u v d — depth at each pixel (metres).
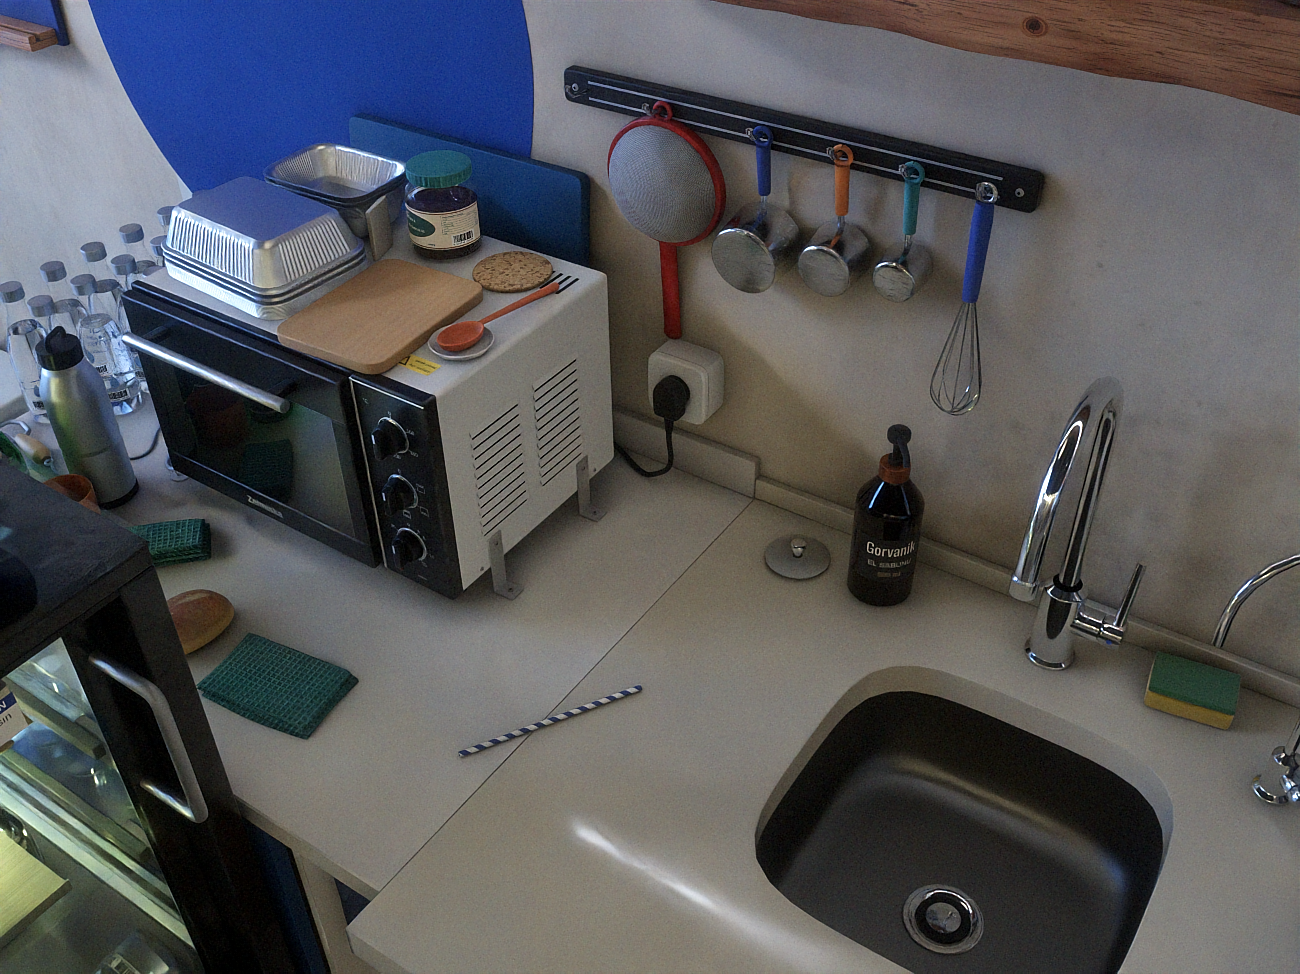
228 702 1.301
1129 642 1.351
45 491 1.037
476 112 1.496
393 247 1.467
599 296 1.410
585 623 1.390
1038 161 1.138
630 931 1.088
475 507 1.343
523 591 1.433
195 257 1.375
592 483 1.589
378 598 1.427
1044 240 1.176
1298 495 1.165
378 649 1.363
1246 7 0.768
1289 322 1.086
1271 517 1.193
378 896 1.119
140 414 1.727
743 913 1.100
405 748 1.253
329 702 1.296
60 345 1.448
